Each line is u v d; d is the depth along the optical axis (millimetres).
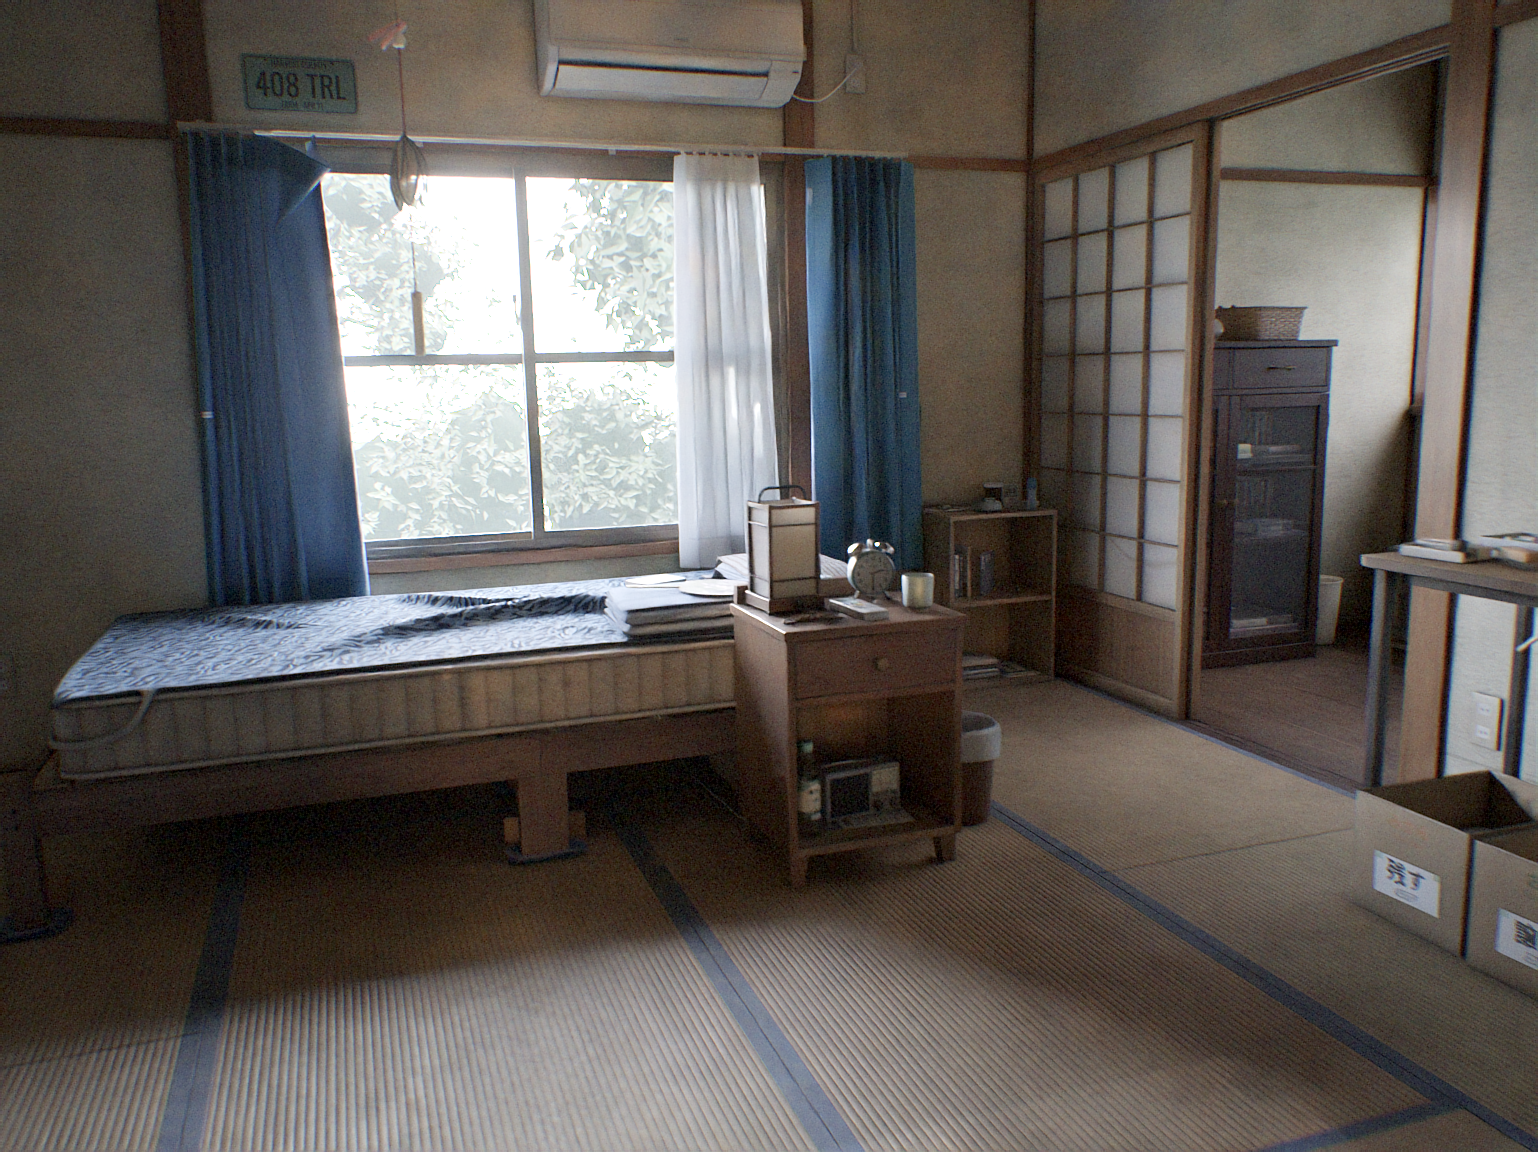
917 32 4401
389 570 4062
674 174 4144
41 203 3593
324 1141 1896
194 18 3635
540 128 4024
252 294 3664
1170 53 3833
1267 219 5021
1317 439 4746
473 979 2402
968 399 4696
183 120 3666
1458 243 2895
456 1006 2299
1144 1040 2131
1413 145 5208
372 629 3124
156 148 3669
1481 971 2340
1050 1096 1972
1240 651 4780
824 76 4313
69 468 3723
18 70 3524
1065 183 4485
